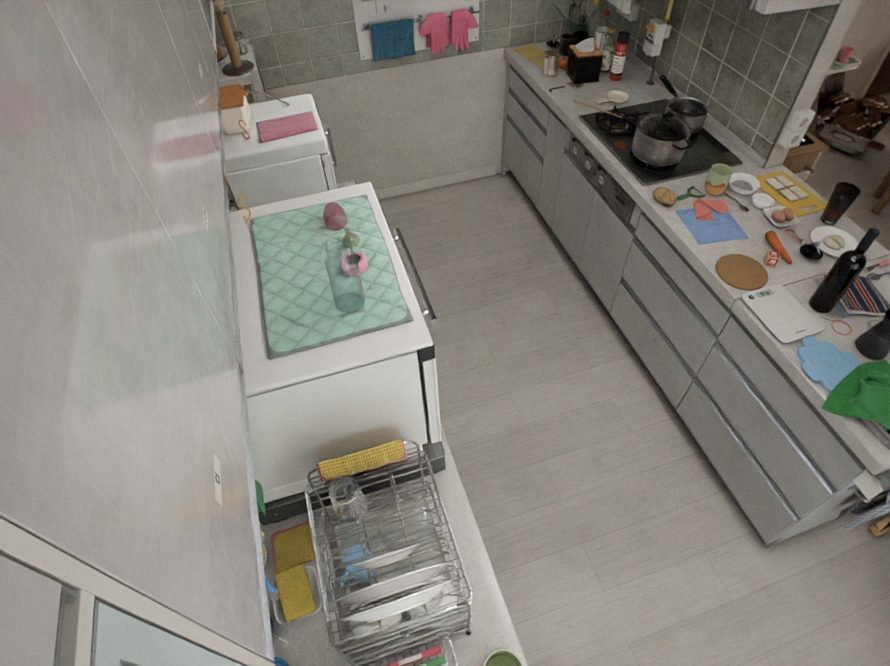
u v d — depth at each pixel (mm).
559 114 2654
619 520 2188
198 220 879
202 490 563
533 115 2991
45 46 451
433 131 3352
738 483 2057
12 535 265
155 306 569
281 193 1848
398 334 1037
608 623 1946
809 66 1932
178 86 991
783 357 1651
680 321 2163
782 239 1978
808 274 1859
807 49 1922
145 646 361
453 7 2825
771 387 1760
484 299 2993
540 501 2251
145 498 426
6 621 244
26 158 375
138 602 370
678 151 2160
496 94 3294
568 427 2469
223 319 875
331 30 2735
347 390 1051
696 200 2130
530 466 2353
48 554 289
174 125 877
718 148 2353
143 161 657
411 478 1411
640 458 2358
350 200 1296
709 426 2151
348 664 1156
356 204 1286
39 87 422
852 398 1513
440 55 3007
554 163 2897
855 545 2082
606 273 2658
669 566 2065
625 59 2717
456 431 2475
